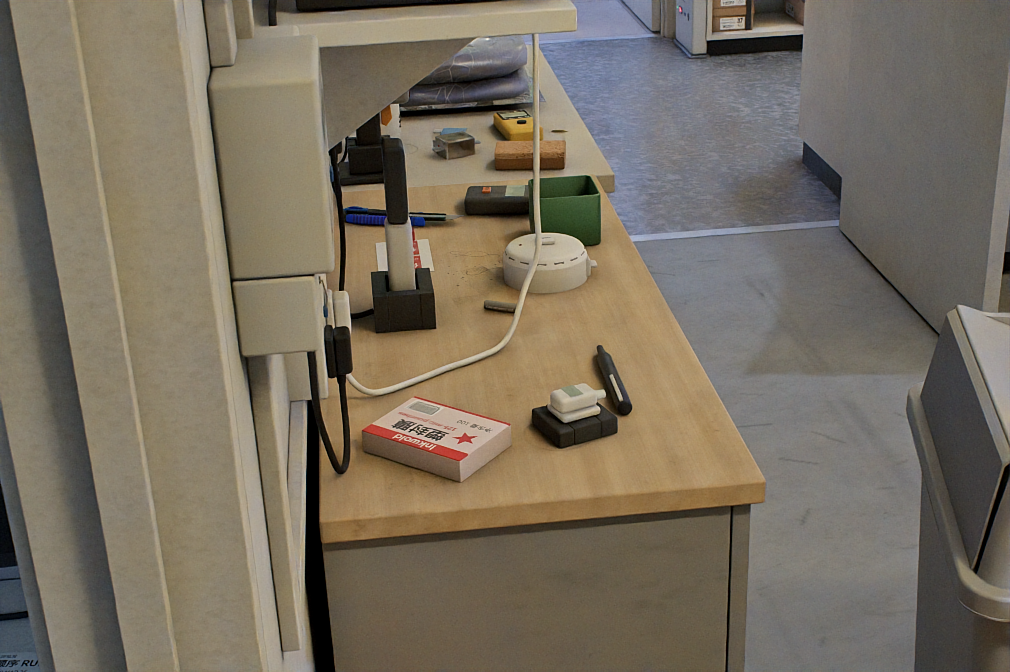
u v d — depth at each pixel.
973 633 1.566
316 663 1.435
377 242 1.937
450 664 1.392
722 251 4.316
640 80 6.141
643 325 1.660
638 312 1.694
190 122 0.728
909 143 3.809
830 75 4.674
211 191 0.796
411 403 1.450
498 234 1.947
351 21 1.181
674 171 5.017
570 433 1.401
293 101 0.821
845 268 4.160
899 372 3.542
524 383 1.536
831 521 2.941
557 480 1.349
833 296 3.980
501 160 2.254
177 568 0.833
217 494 0.816
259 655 0.864
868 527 2.915
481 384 1.538
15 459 0.793
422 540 1.332
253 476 0.911
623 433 1.427
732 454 1.382
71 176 0.720
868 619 2.636
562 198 1.862
